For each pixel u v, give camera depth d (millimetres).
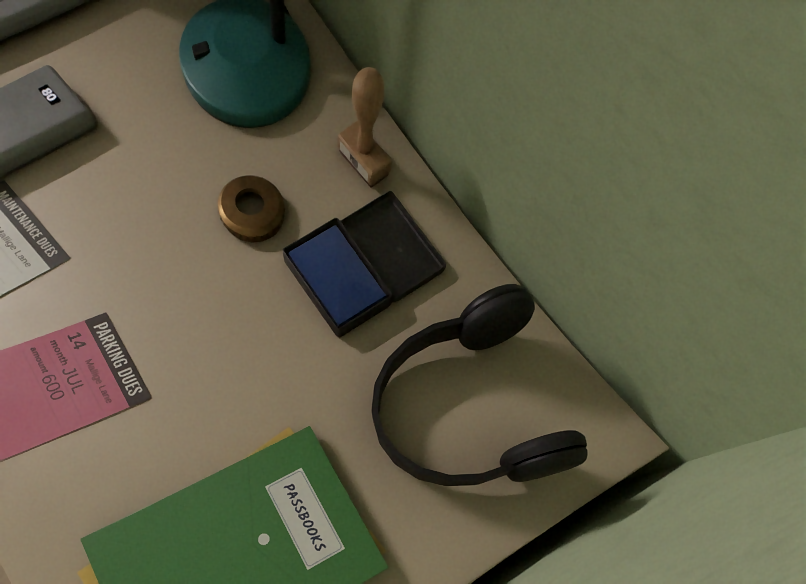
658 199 324
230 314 434
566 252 402
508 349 431
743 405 352
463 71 404
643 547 282
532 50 348
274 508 375
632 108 312
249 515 373
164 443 402
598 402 419
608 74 314
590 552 332
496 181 428
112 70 493
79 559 376
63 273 439
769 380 329
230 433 405
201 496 376
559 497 396
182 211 459
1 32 485
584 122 340
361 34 492
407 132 500
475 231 461
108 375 415
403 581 376
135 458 398
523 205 415
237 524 371
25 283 435
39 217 452
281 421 409
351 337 432
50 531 381
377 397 386
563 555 365
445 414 414
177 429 405
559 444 336
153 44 502
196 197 464
